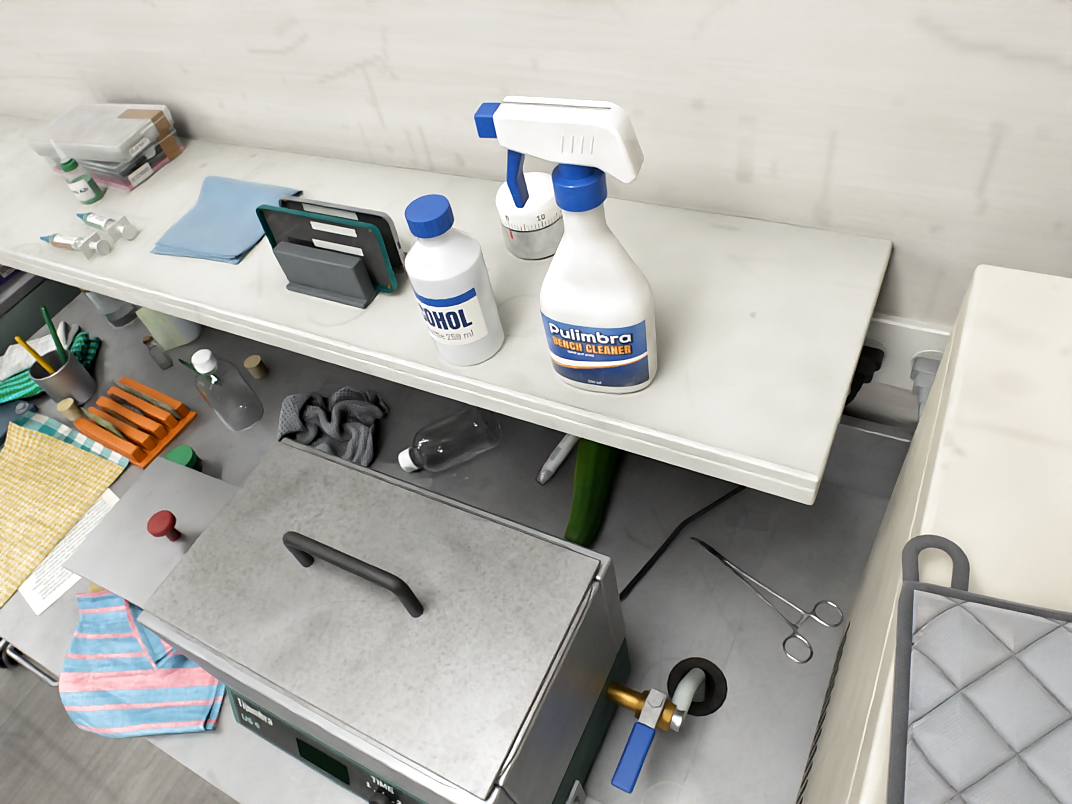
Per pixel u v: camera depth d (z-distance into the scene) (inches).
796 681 28.39
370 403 40.45
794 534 32.35
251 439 41.88
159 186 35.99
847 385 21.01
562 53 25.13
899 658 10.23
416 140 31.47
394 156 32.85
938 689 9.54
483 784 18.37
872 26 20.01
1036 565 11.33
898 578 13.40
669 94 24.44
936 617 10.11
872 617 16.55
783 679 28.52
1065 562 11.27
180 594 23.60
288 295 28.34
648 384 22.08
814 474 18.82
